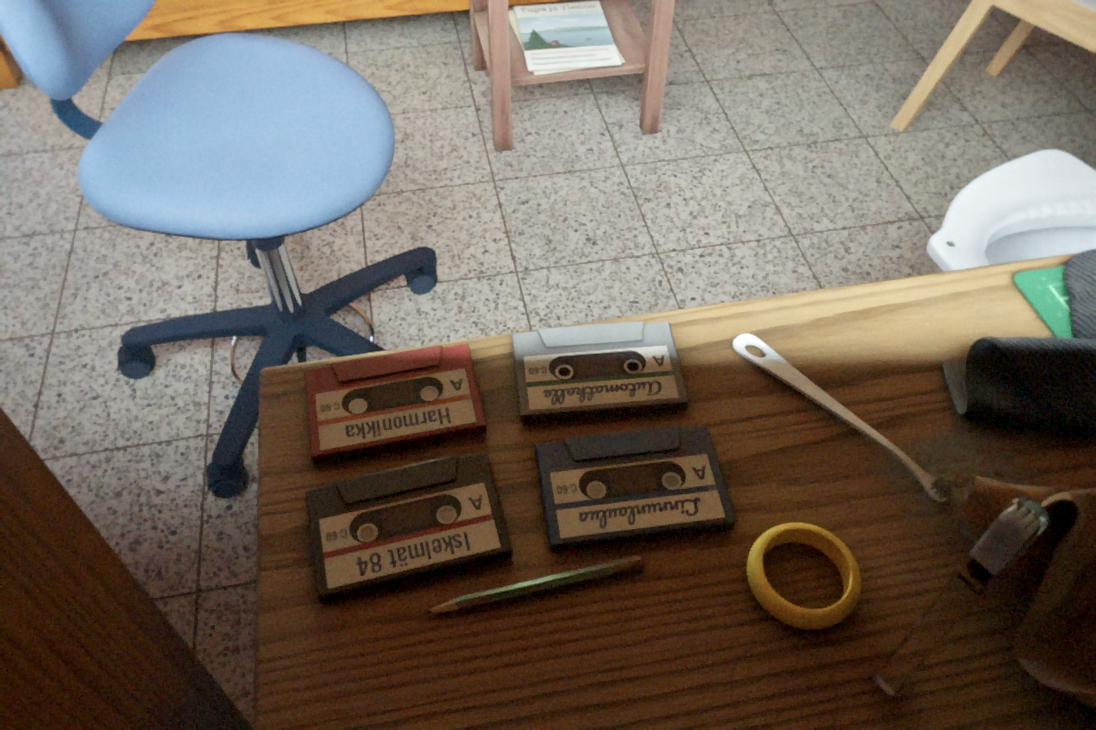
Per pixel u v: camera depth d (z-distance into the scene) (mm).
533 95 2217
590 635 445
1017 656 431
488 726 416
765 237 1886
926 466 513
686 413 536
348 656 437
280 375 551
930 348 572
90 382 1612
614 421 531
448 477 490
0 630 273
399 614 451
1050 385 529
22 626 287
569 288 1781
